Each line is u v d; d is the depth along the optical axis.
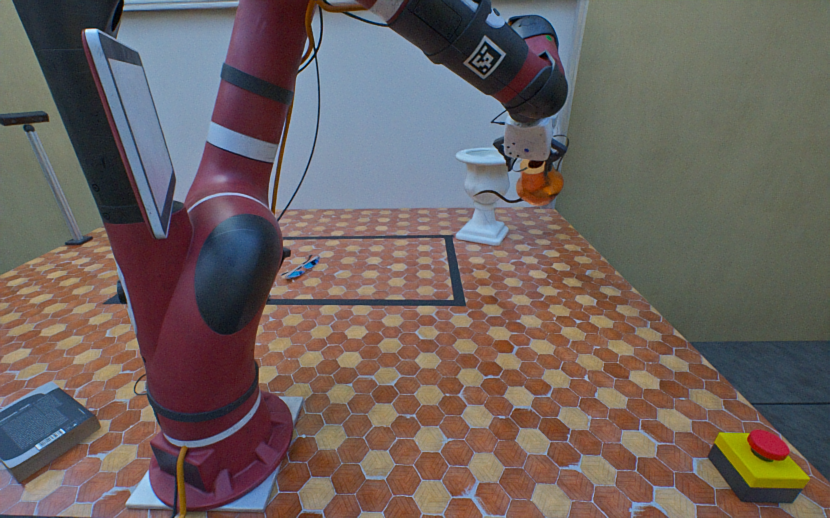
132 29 1.387
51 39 0.312
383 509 0.508
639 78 1.500
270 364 0.771
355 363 0.768
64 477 0.561
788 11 1.393
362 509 0.509
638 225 1.781
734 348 2.025
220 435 0.505
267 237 0.467
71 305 0.996
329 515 0.503
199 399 0.462
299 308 0.956
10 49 1.490
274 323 0.900
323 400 0.682
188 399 0.458
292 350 0.809
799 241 1.805
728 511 0.495
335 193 1.636
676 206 1.736
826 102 1.529
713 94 1.522
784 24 1.411
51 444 0.581
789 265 1.863
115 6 0.332
